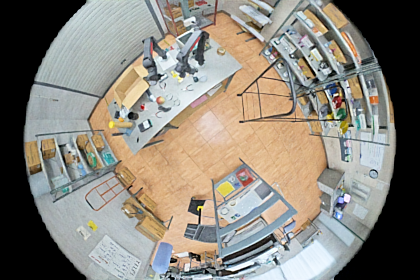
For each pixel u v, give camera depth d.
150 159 1.849
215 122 1.810
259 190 1.008
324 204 1.988
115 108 0.912
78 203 0.634
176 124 1.598
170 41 1.579
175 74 0.872
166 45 1.590
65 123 0.893
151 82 0.617
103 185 1.343
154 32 1.242
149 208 1.700
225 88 1.552
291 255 1.688
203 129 1.817
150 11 0.723
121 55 1.198
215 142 1.847
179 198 1.955
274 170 1.948
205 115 1.792
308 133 1.889
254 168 1.925
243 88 1.753
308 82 1.250
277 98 1.785
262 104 1.794
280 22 0.871
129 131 0.942
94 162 1.212
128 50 1.225
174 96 0.930
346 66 0.447
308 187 2.073
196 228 1.251
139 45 1.307
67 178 0.535
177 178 1.903
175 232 2.087
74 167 0.877
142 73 0.748
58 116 0.671
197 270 1.547
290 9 0.491
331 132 1.485
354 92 0.478
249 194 1.098
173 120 1.589
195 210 1.841
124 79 0.743
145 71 0.768
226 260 1.417
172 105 0.939
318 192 2.142
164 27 1.288
